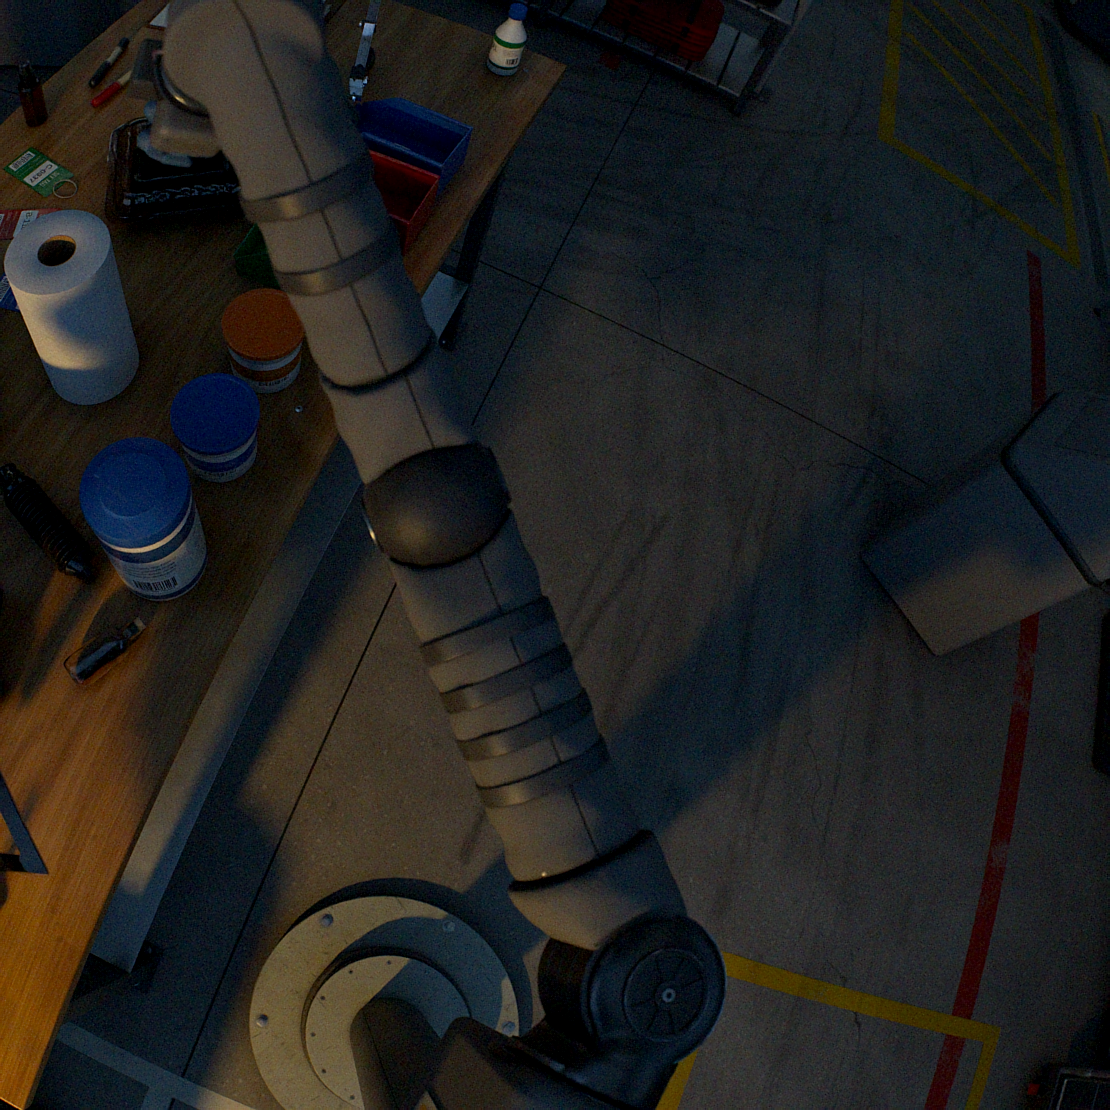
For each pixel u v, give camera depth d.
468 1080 0.531
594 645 1.968
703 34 2.664
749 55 2.889
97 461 0.769
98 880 0.804
